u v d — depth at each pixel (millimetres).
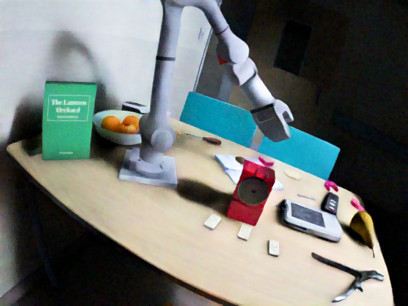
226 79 2727
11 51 440
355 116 2427
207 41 1625
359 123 2391
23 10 405
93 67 800
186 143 917
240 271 423
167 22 481
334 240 568
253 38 2417
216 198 636
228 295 365
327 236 570
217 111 1393
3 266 596
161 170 635
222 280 394
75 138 574
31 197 616
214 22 538
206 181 702
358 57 2201
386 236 2085
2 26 367
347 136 2532
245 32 2473
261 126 726
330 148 1248
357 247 570
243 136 1370
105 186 542
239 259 453
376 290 412
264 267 446
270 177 531
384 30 1943
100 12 687
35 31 486
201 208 578
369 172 2532
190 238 474
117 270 1105
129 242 415
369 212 2541
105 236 415
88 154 617
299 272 449
